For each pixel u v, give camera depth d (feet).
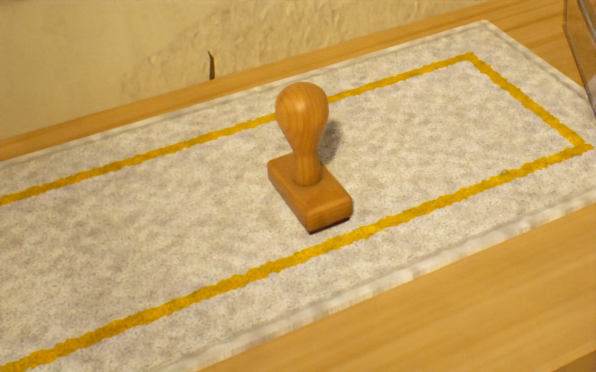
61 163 2.081
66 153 2.114
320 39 2.538
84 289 1.728
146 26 2.284
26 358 1.585
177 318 1.657
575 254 1.798
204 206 1.933
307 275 1.745
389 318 1.664
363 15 2.581
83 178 2.029
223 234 1.854
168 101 2.326
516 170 2.014
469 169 2.021
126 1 2.239
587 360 1.601
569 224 1.876
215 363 1.584
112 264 1.786
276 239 1.837
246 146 2.120
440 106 2.246
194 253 1.807
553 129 2.147
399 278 1.732
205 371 1.569
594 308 1.672
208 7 2.348
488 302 1.692
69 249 1.827
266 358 1.590
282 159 1.968
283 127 1.820
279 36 2.473
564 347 1.594
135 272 1.764
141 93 2.334
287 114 1.804
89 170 2.055
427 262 1.767
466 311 1.674
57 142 2.180
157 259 1.795
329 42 2.555
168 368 1.558
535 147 2.087
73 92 2.247
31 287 1.736
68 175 2.040
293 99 1.807
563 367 1.575
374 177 2.005
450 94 2.292
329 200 1.843
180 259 1.793
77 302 1.699
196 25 2.347
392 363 1.574
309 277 1.740
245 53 2.440
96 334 1.629
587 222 1.879
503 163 2.037
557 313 1.664
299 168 1.876
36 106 2.214
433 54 2.470
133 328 1.639
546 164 2.030
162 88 2.357
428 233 1.840
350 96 2.296
